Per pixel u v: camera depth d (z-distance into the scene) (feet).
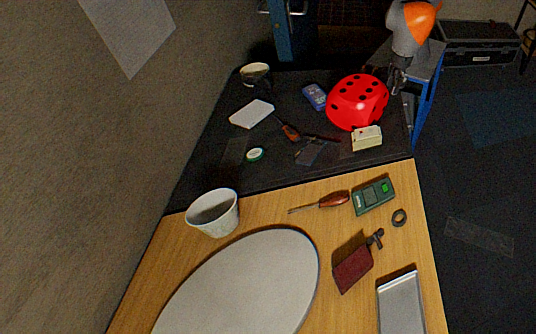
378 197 2.453
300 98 3.140
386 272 2.095
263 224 2.108
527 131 7.652
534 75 10.236
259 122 2.761
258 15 4.259
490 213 5.448
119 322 1.554
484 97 8.291
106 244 1.598
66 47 1.379
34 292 1.234
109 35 1.619
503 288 4.492
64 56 1.369
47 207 1.289
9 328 1.144
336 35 8.604
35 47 1.243
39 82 1.258
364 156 2.803
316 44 6.808
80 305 1.443
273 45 5.079
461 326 3.962
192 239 1.921
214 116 2.673
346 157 2.737
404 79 2.933
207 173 2.269
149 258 1.787
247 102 2.900
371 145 2.822
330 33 8.595
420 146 6.223
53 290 1.313
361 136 2.727
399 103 3.547
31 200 1.225
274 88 3.144
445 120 7.089
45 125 1.282
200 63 2.608
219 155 2.406
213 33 2.858
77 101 1.433
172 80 2.197
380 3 11.156
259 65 3.035
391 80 3.198
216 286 1.732
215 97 2.894
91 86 1.511
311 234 2.147
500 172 6.302
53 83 1.318
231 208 1.868
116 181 1.668
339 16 9.491
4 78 1.131
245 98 2.931
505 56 9.250
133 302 1.625
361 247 2.050
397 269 2.131
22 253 1.190
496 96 8.504
